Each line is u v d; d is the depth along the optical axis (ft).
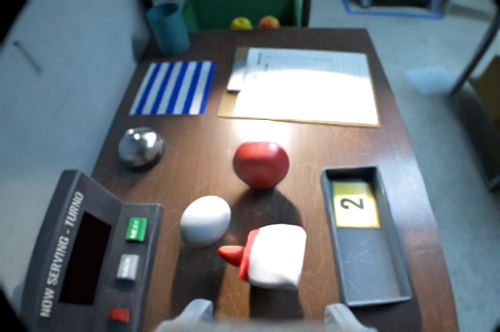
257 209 1.293
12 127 0.929
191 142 1.534
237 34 2.100
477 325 2.822
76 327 0.854
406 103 4.849
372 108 1.584
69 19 1.218
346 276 1.096
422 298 1.034
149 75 1.883
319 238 1.203
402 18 6.488
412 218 1.225
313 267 1.137
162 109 1.681
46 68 1.101
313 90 1.688
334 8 6.805
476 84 4.122
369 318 1.013
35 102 1.051
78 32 1.303
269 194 1.333
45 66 1.093
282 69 1.813
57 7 1.113
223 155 1.474
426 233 1.181
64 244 0.844
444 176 3.995
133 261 1.090
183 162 1.463
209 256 1.185
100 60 1.526
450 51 5.703
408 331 0.971
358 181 1.331
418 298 1.036
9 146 0.916
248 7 2.869
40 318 0.684
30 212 1.025
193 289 1.111
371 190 1.294
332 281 1.101
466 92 4.966
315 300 1.065
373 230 1.194
